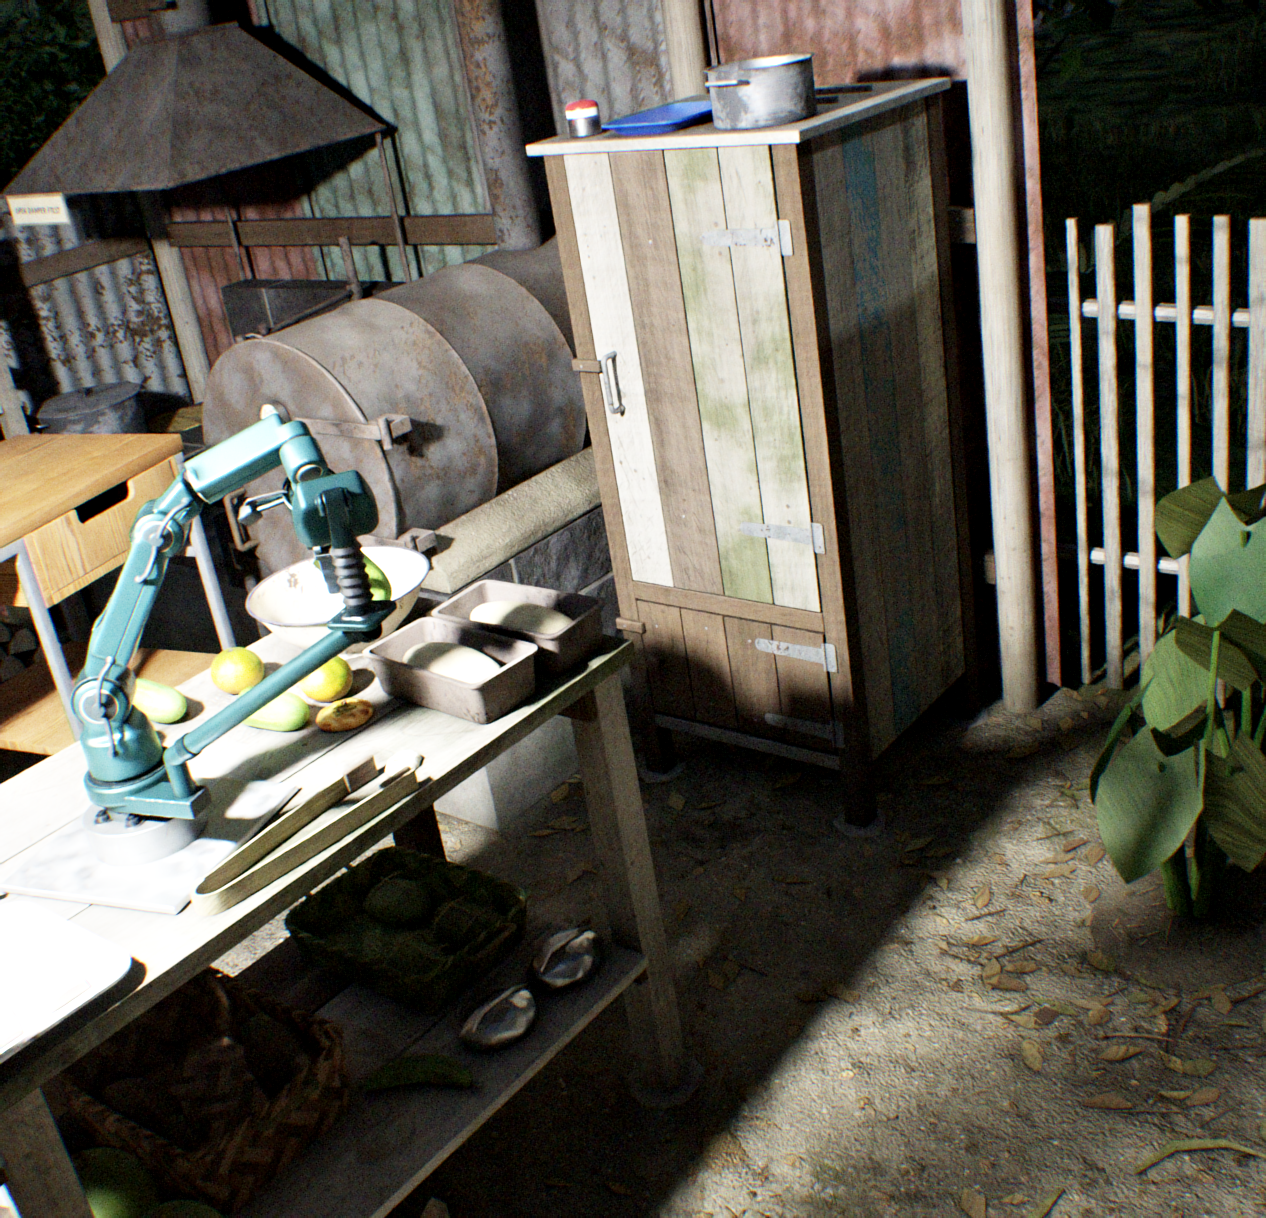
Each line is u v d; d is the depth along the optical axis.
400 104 4.005
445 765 1.968
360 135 3.892
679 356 2.933
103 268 4.734
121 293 4.807
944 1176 2.278
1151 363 3.120
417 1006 2.327
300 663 1.650
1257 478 3.079
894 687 3.176
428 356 3.176
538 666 2.169
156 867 1.818
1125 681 3.563
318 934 2.539
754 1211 2.273
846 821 3.185
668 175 2.770
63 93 16.689
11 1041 1.556
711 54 3.360
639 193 2.827
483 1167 2.440
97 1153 1.924
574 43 3.581
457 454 3.177
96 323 4.743
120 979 1.602
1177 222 2.961
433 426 3.125
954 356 3.167
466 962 2.317
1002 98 2.931
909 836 3.113
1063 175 9.232
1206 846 2.707
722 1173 2.353
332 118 3.875
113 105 3.792
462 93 3.855
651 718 3.427
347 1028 2.326
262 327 3.672
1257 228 2.870
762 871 3.085
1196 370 5.195
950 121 3.090
